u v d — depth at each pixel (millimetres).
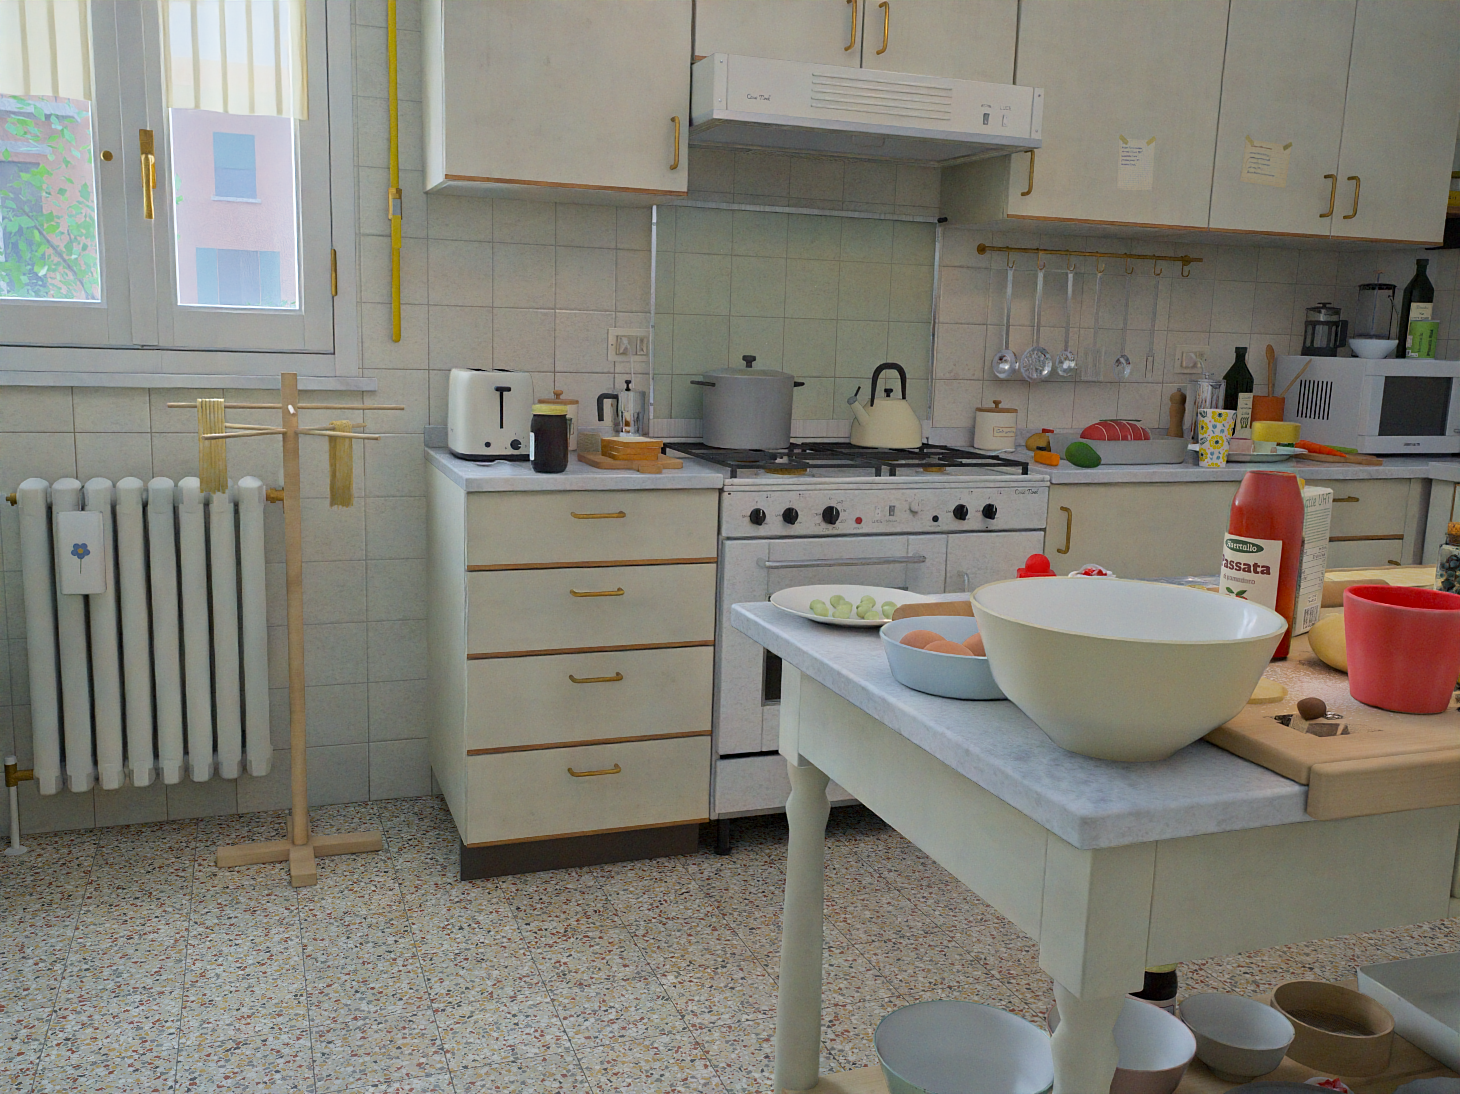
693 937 2524
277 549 3001
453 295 3041
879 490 2839
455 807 2783
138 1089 1985
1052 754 1050
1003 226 3359
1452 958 1917
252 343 2907
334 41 2861
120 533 2745
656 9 2761
